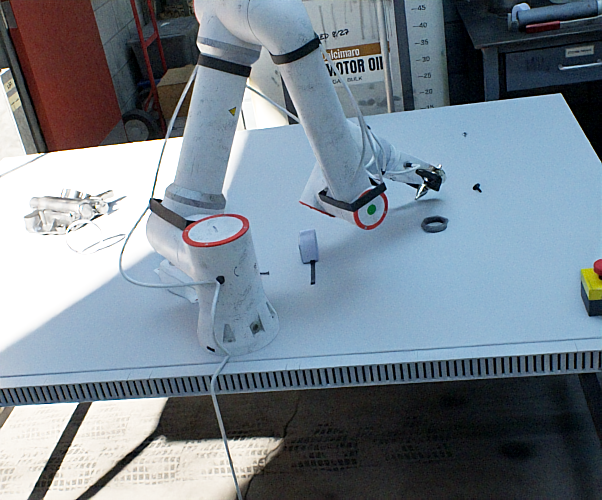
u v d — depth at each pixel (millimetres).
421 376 1319
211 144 1419
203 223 1390
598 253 1500
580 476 2077
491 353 1291
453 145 2076
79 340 1523
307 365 1342
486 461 2177
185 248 1354
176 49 5174
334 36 2637
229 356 1376
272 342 1413
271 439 2395
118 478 2352
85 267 1794
